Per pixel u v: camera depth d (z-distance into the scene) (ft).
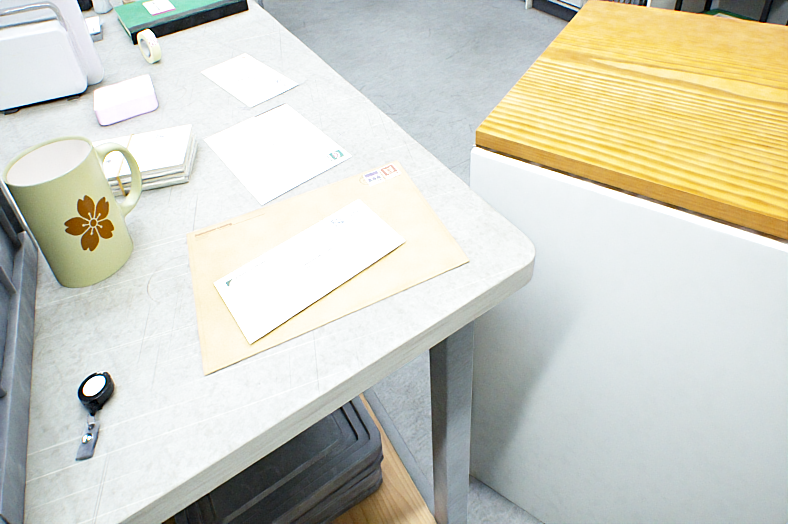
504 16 11.539
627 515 3.297
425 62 10.086
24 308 1.867
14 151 2.887
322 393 1.624
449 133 8.111
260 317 1.849
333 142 2.703
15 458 1.457
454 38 10.843
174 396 1.653
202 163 2.655
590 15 3.676
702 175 2.260
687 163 2.331
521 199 2.628
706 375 2.472
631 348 2.659
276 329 1.816
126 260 2.140
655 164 2.344
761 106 2.630
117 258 2.093
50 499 1.438
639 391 2.761
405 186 2.372
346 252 2.064
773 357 2.233
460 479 2.902
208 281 2.014
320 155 2.615
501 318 3.129
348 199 2.333
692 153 2.383
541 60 3.210
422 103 8.887
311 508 3.117
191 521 3.020
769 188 2.162
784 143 2.385
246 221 2.272
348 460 3.188
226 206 2.372
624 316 2.591
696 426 2.648
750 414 2.430
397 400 4.773
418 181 2.405
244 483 3.172
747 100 2.683
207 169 2.611
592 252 2.526
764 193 2.142
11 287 1.855
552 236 2.622
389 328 1.789
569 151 2.471
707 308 2.307
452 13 11.913
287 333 1.800
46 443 1.565
